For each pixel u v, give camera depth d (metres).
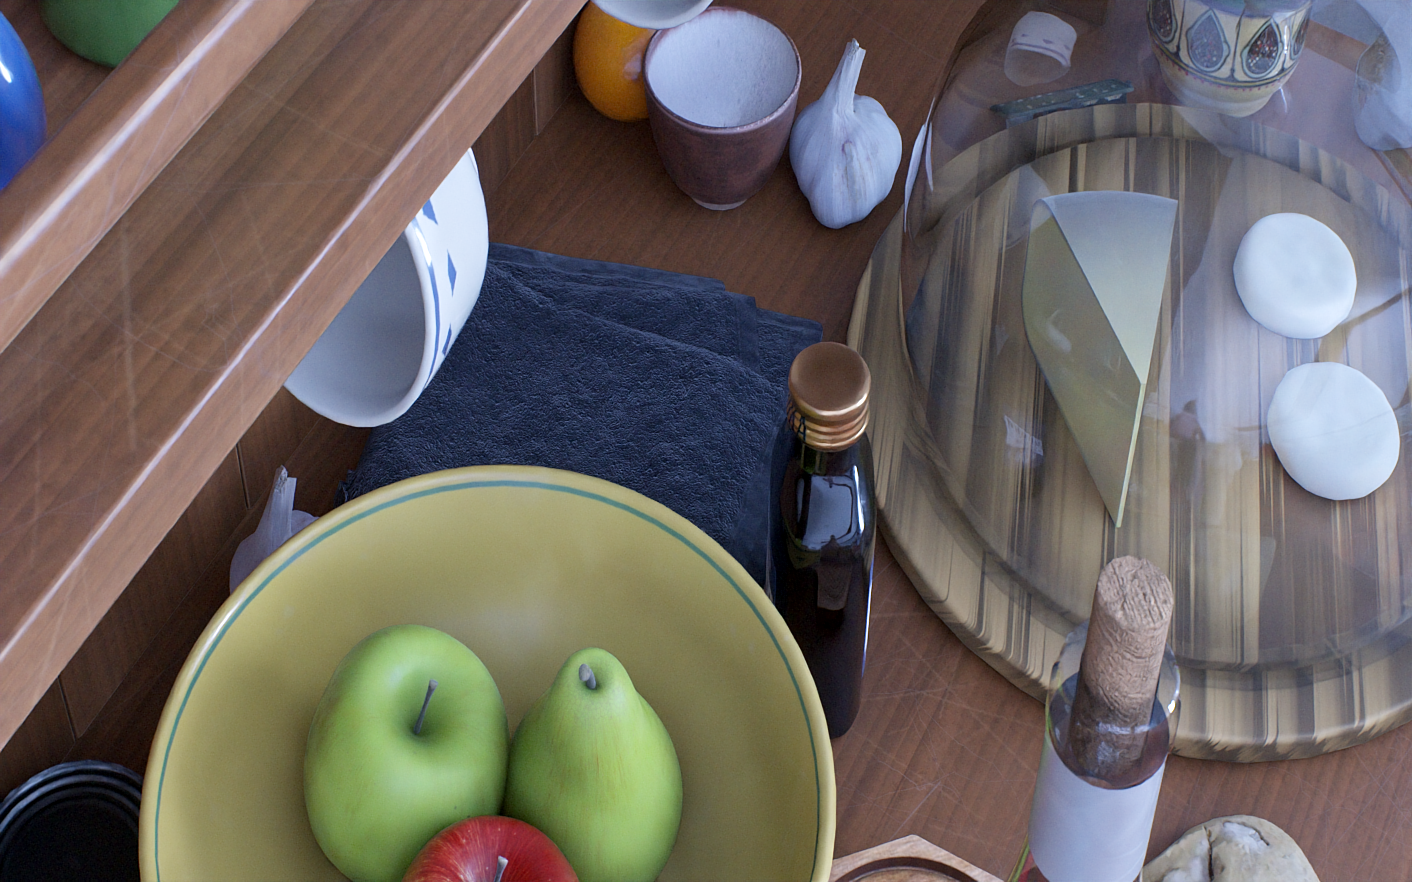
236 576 0.876
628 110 1.063
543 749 0.747
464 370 0.940
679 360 0.947
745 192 1.034
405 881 0.725
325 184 0.515
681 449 0.918
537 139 1.085
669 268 1.031
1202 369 0.961
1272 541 0.902
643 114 1.068
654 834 0.760
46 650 0.446
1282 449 0.918
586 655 0.737
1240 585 0.888
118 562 0.462
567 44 1.084
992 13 1.147
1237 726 0.853
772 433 0.936
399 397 0.681
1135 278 0.891
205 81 0.439
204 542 0.912
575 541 0.832
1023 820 0.850
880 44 1.131
